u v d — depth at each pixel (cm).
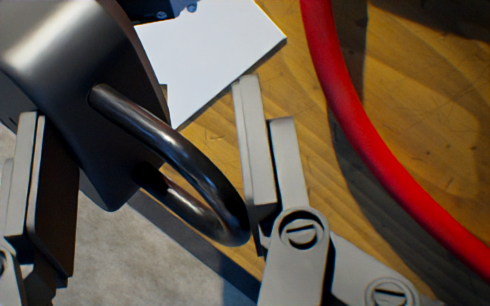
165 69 38.4
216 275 151.9
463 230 35.3
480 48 32.1
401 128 35.2
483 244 35.6
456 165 35.0
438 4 32.0
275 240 13.7
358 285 13.3
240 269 148.1
